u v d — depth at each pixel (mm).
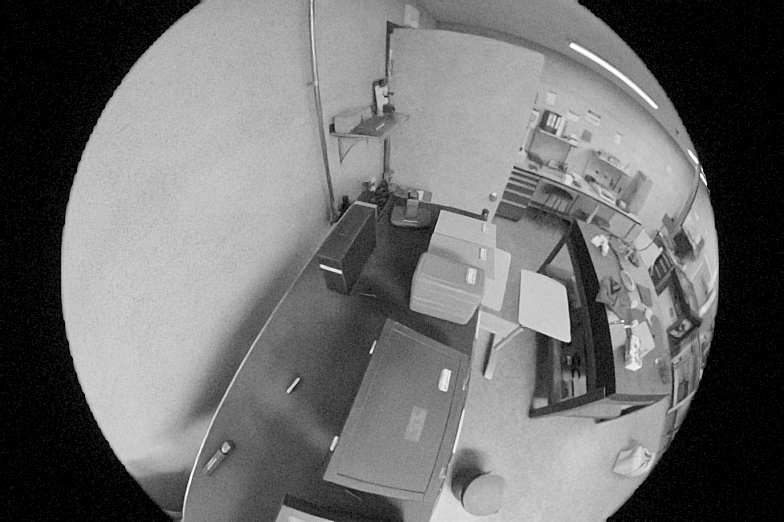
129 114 157
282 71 517
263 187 670
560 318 1106
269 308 883
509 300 2196
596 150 2178
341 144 1045
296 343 431
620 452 977
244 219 634
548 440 1313
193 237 466
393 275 548
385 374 321
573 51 1096
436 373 350
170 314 430
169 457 346
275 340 432
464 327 465
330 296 505
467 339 447
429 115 1396
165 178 334
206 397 577
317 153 894
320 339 440
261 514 208
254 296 775
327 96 792
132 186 252
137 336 322
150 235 337
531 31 1121
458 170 1644
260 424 324
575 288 1875
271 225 770
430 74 1162
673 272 1561
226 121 434
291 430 326
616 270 1232
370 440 264
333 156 1024
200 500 181
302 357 414
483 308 2134
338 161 1086
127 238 274
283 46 455
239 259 659
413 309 480
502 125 1254
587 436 1249
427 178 1801
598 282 1164
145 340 348
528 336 1938
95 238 180
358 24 699
